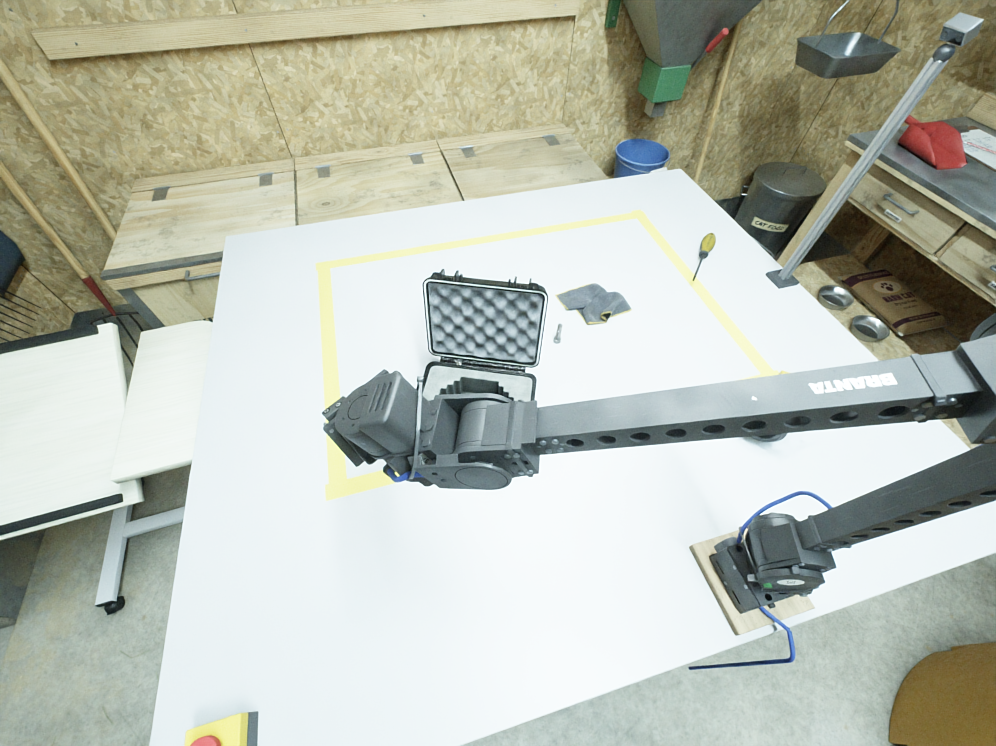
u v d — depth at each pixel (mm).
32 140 1492
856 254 2239
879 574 708
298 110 1645
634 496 784
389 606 676
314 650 640
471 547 729
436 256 1188
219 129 1621
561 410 369
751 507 773
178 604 676
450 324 828
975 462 355
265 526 748
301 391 917
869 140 1616
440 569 708
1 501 998
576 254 1197
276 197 1585
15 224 1676
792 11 1875
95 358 1089
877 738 1281
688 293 1105
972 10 1681
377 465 817
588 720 1302
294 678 620
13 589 1463
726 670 1378
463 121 1847
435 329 840
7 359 1060
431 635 653
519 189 1627
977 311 1874
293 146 1737
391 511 765
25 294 1783
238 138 1661
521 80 1784
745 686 1354
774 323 1044
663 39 1533
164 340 1198
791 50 2013
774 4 1831
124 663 1380
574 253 1199
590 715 1309
